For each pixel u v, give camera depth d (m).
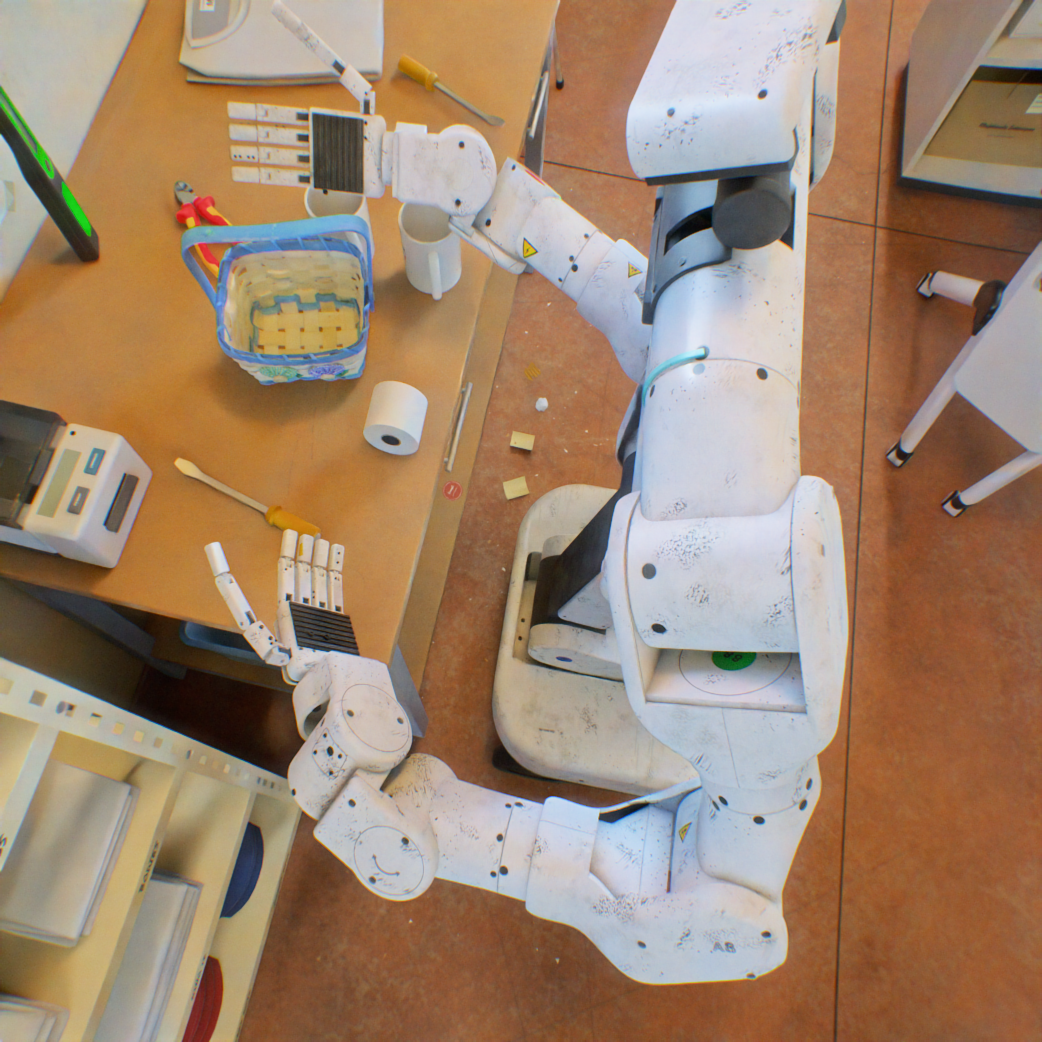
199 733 1.724
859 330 2.121
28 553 0.964
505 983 1.571
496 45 1.273
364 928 1.600
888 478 1.972
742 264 0.514
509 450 1.978
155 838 0.928
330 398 1.047
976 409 2.044
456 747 1.725
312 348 1.069
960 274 2.190
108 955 0.880
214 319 1.085
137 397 1.041
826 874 1.654
